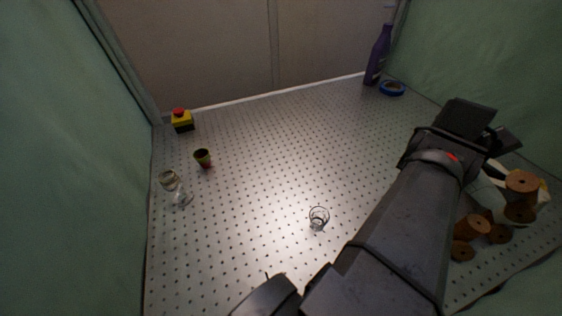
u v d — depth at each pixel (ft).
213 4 3.013
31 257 0.813
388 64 3.444
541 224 1.697
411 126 2.577
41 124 1.029
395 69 3.357
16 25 1.066
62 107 1.226
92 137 1.414
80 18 1.731
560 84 1.809
